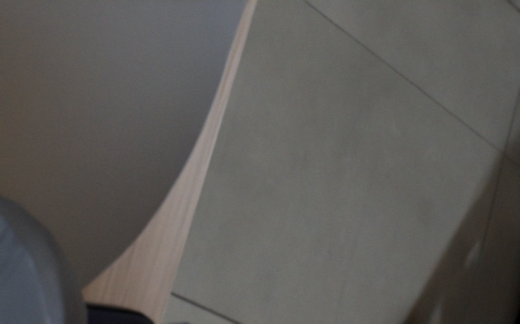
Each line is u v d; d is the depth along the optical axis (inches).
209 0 9.42
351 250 67.36
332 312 66.41
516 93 78.67
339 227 66.56
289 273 63.83
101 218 9.86
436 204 72.84
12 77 9.65
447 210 73.67
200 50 9.60
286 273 63.67
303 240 64.52
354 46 66.90
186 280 58.65
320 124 65.14
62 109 9.78
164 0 9.49
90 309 4.24
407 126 70.54
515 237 79.22
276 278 63.14
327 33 65.27
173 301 58.10
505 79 77.69
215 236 59.92
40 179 9.88
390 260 69.88
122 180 9.84
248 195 61.45
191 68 9.65
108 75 9.73
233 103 60.46
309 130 64.53
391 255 69.92
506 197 78.27
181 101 9.71
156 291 12.32
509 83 78.04
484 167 76.33
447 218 73.70
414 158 71.13
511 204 78.73
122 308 4.38
